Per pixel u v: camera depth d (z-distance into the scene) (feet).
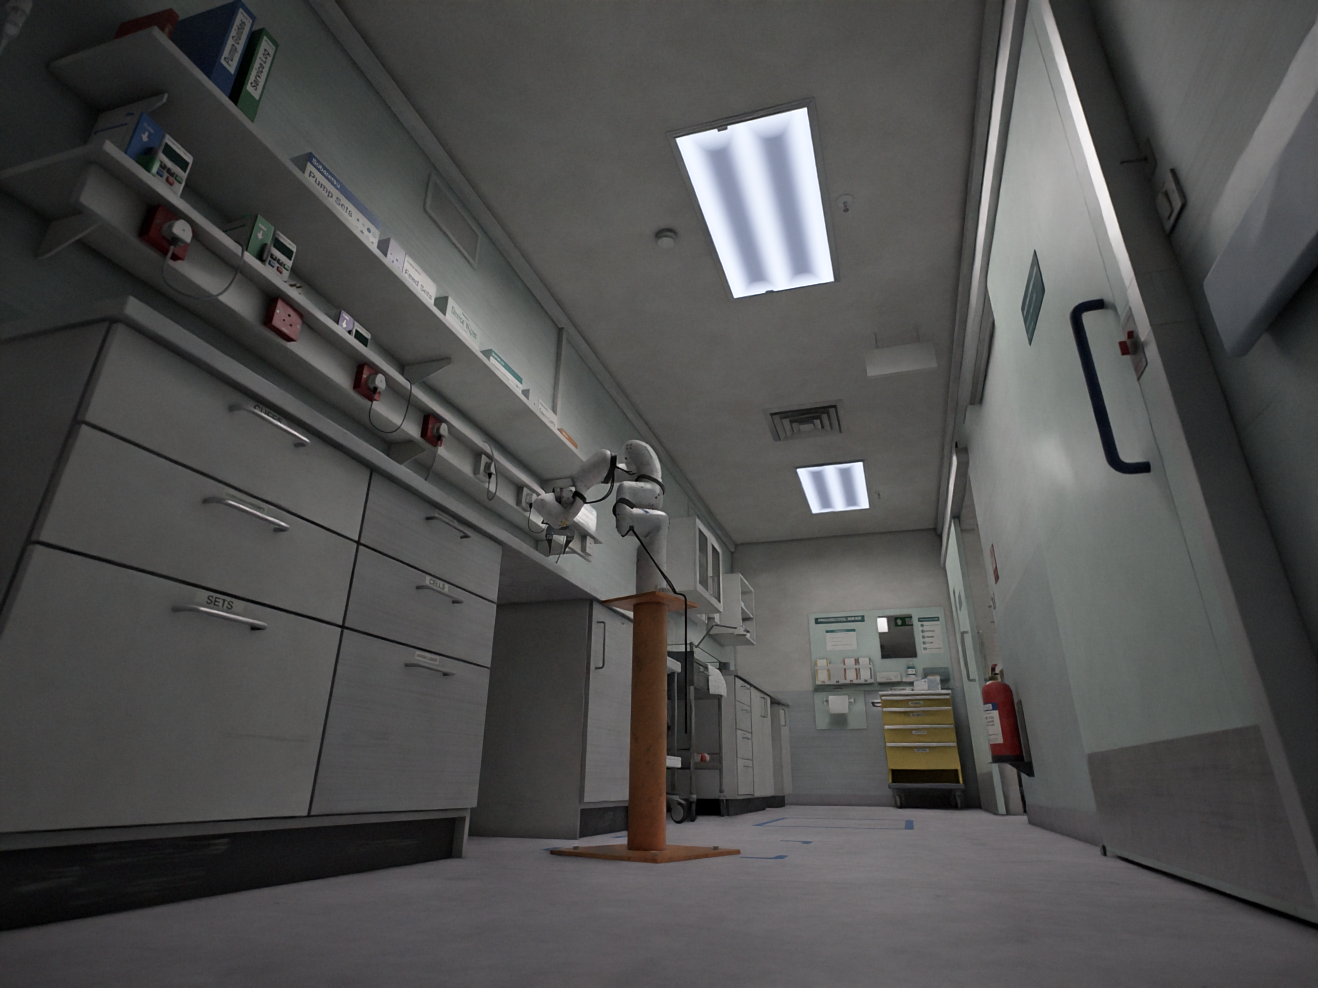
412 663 5.619
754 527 25.008
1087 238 5.397
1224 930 3.393
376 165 8.806
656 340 14.517
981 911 3.796
